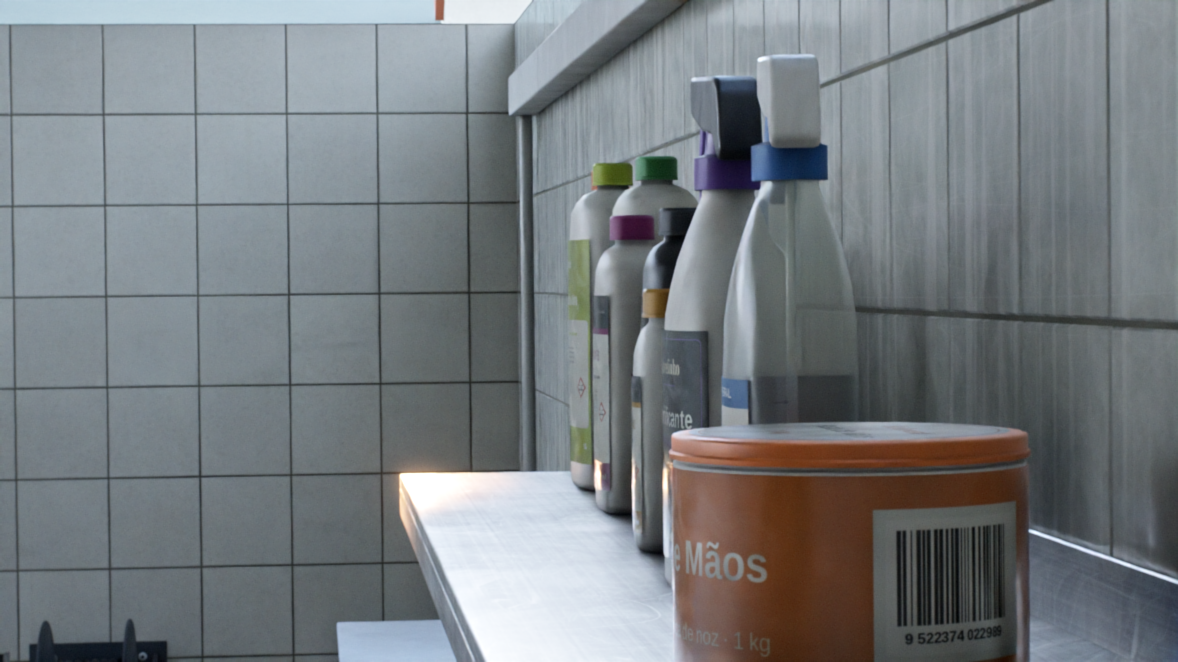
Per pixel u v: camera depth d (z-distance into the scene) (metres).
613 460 1.877
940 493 1.029
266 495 4.570
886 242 1.644
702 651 1.058
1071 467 1.249
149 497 4.550
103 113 4.534
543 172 4.061
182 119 4.545
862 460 1.023
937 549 1.029
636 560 1.574
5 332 4.521
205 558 4.561
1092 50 1.207
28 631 4.533
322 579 4.582
